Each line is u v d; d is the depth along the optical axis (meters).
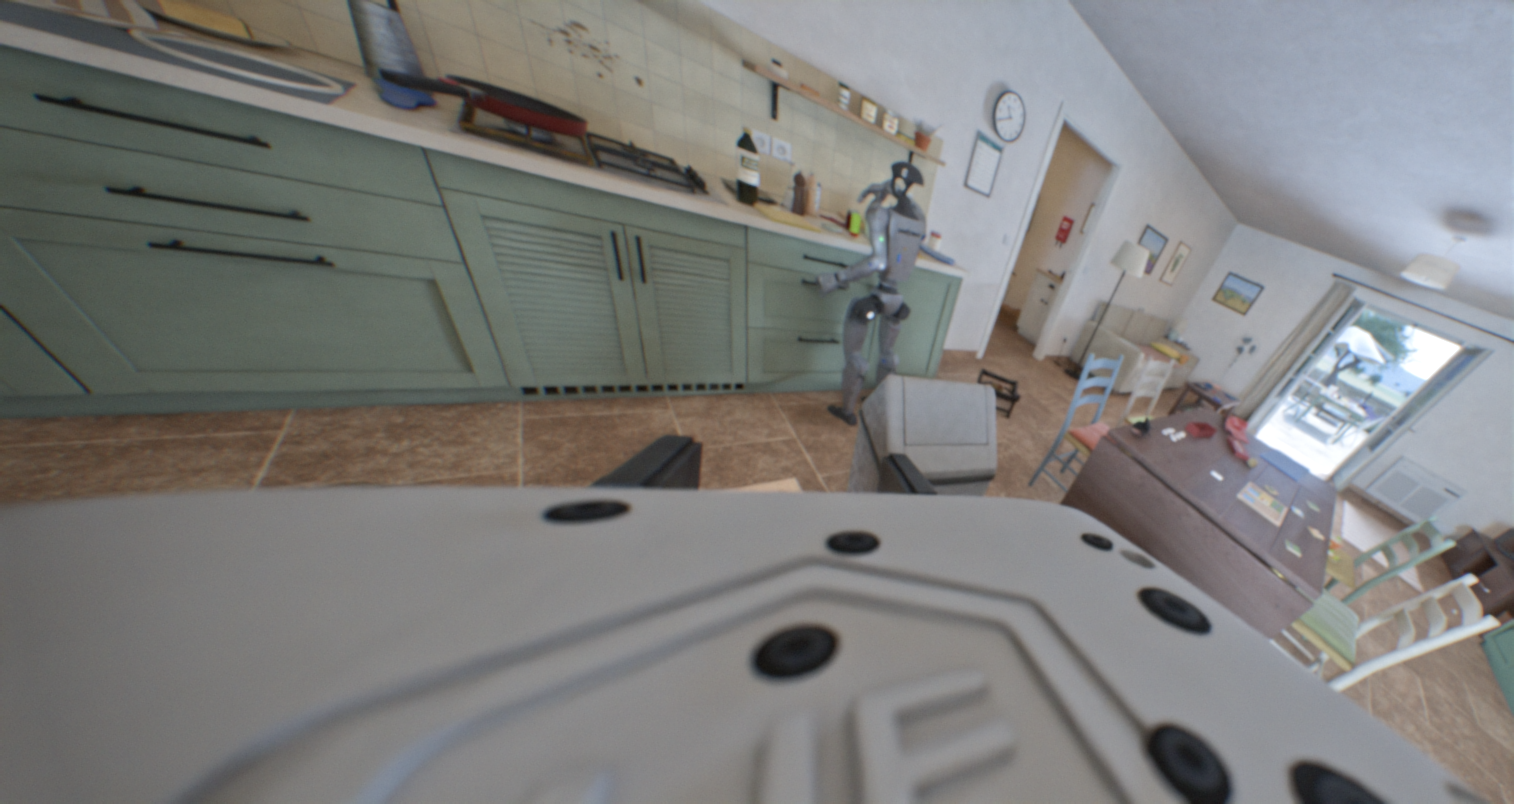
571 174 1.134
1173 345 5.811
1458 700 2.226
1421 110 1.806
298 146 0.883
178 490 0.896
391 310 1.099
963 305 3.176
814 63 1.745
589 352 1.431
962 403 1.113
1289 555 1.270
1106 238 3.873
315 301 1.015
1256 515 1.430
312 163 0.904
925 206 2.462
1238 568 1.256
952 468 1.081
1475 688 2.401
